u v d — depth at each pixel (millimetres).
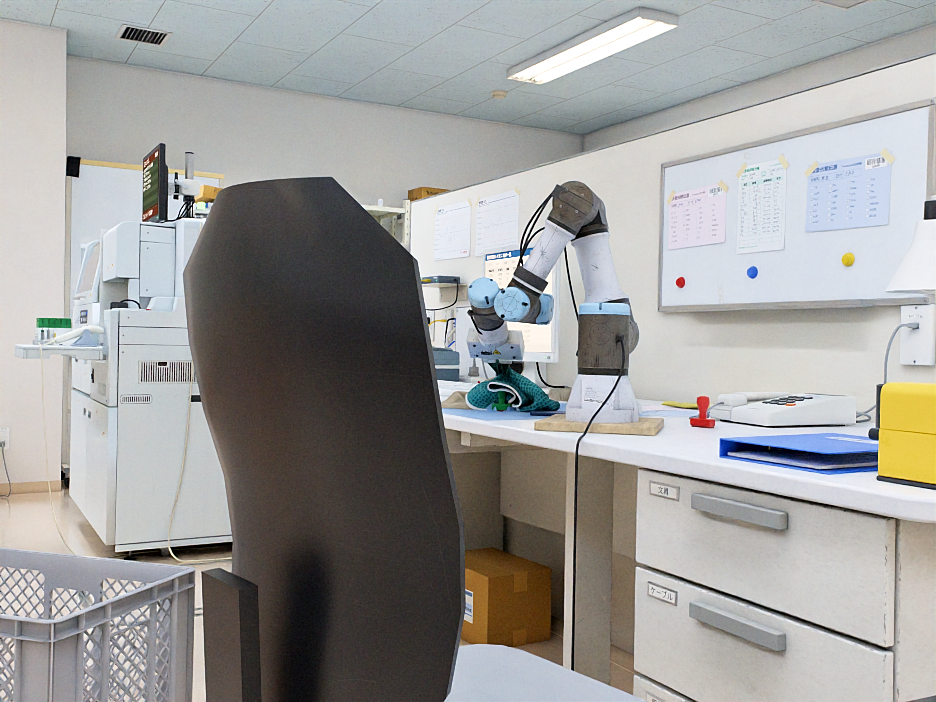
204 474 3708
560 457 2788
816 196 2074
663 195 2517
